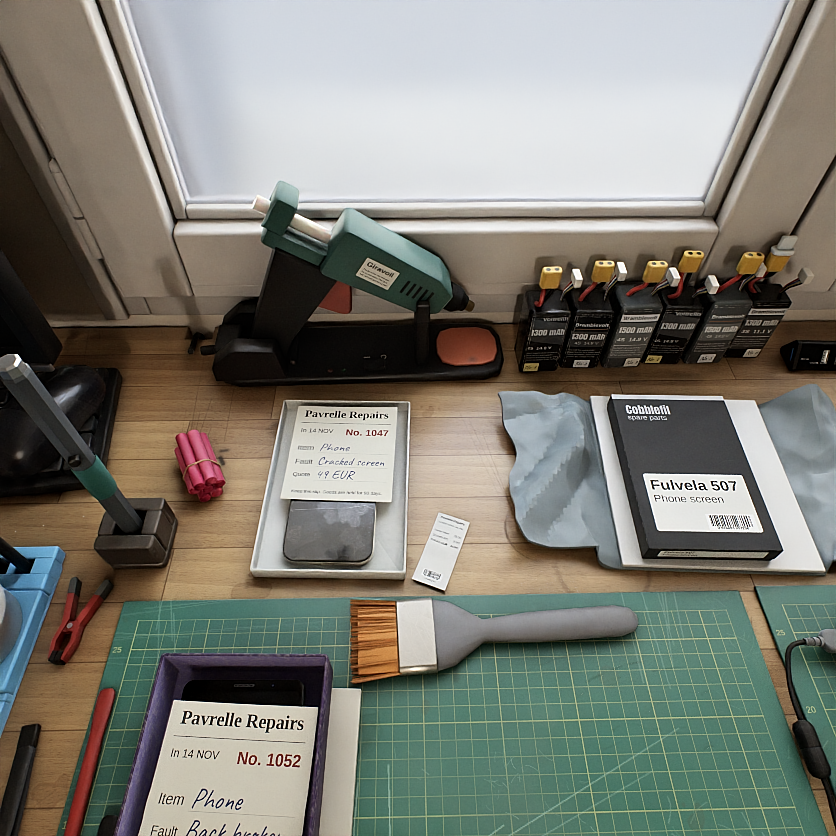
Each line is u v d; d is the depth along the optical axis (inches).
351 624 16.60
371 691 15.53
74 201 18.97
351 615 16.74
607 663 16.01
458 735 14.91
